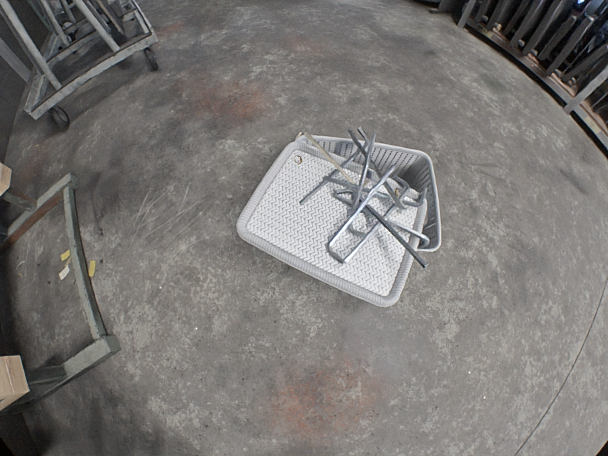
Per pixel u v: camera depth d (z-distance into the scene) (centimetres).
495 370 47.1
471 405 43.9
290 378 48.4
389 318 53.9
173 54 98.4
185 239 61.0
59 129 80.6
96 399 42.0
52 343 46.3
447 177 70.1
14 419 30.6
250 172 69.4
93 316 47.9
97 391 43.0
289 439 42.4
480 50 109.9
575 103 84.9
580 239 61.7
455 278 57.5
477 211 65.5
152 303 53.9
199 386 46.6
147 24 73.9
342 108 80.6
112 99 86.1
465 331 51.9
